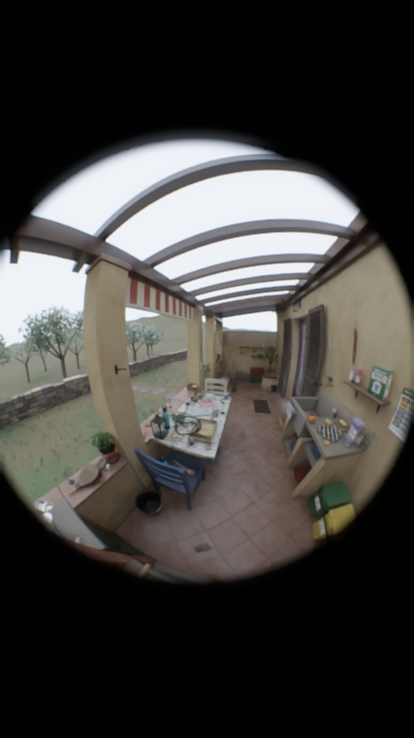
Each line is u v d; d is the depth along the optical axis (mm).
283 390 3122
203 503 861
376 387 362
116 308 722
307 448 909
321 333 1345
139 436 967
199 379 2480
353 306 664
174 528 552
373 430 315
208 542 403
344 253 474
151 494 850
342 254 511
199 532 517
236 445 1762
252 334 4602
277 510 597
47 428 1397
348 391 802
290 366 2923
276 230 573
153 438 1087
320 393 1399
